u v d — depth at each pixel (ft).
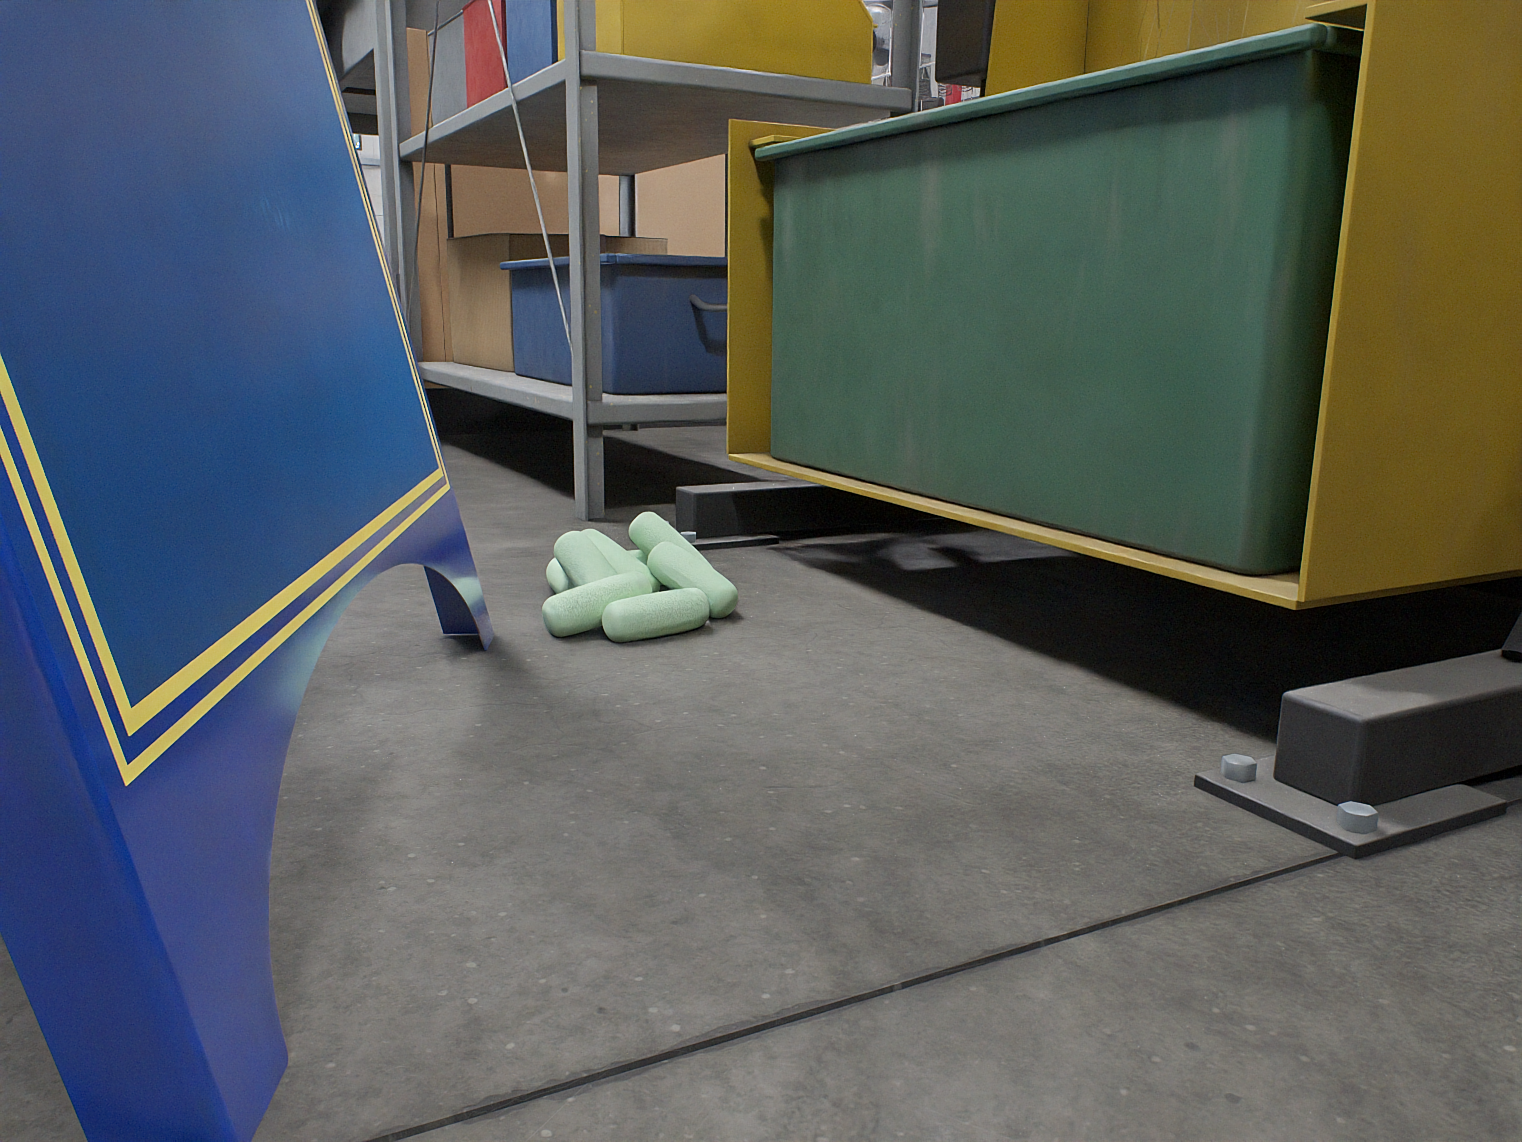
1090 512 2.691
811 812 2.017
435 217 7.538
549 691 2.622
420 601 3.386
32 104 1.249
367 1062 1.337
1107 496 2.640
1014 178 2.808
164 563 1.307
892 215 3.255
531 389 5.206
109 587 1.177
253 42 2.116
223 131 1.841
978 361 2.990
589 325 4.560
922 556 4.112
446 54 6.596
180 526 1.368
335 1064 1.333
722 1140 1.222
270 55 2.207
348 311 2.340
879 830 1.952
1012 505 2.927
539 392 5.088
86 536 1.156
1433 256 2.113
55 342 1.183
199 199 1.670
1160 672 2.833
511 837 1.904
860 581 3.722
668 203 8.245
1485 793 2.080
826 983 1.508
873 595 3.544
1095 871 1.821
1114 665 2.883
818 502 4.421
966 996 1.485
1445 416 2.224
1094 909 1.706
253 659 1.488
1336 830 1.920
